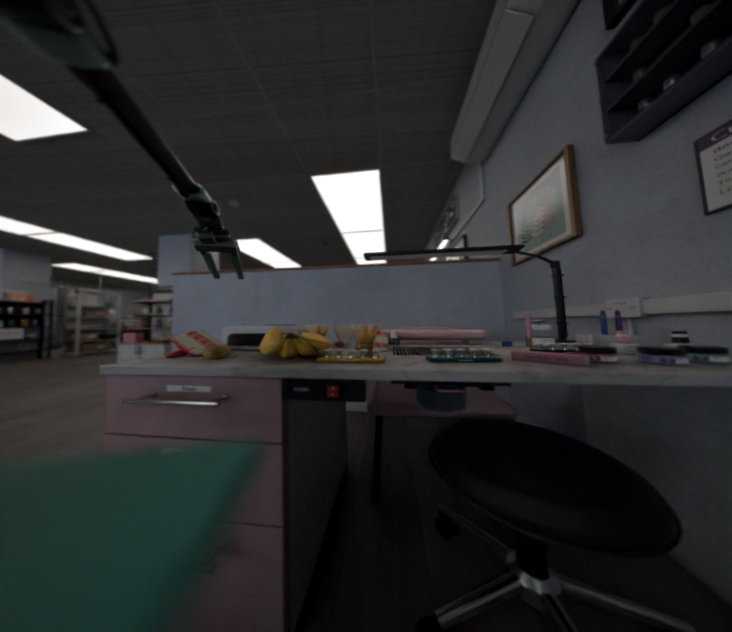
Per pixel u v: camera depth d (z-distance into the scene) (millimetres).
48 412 1353
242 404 348
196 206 417
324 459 523
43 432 1096
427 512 606
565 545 265
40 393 1746
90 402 1524
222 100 1242
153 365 373
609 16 594
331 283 1395
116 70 1091
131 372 370
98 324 4510
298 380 337
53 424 1185
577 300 763
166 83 1152
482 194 1425
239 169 1794
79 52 184
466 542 522
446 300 1299
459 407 473
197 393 359
